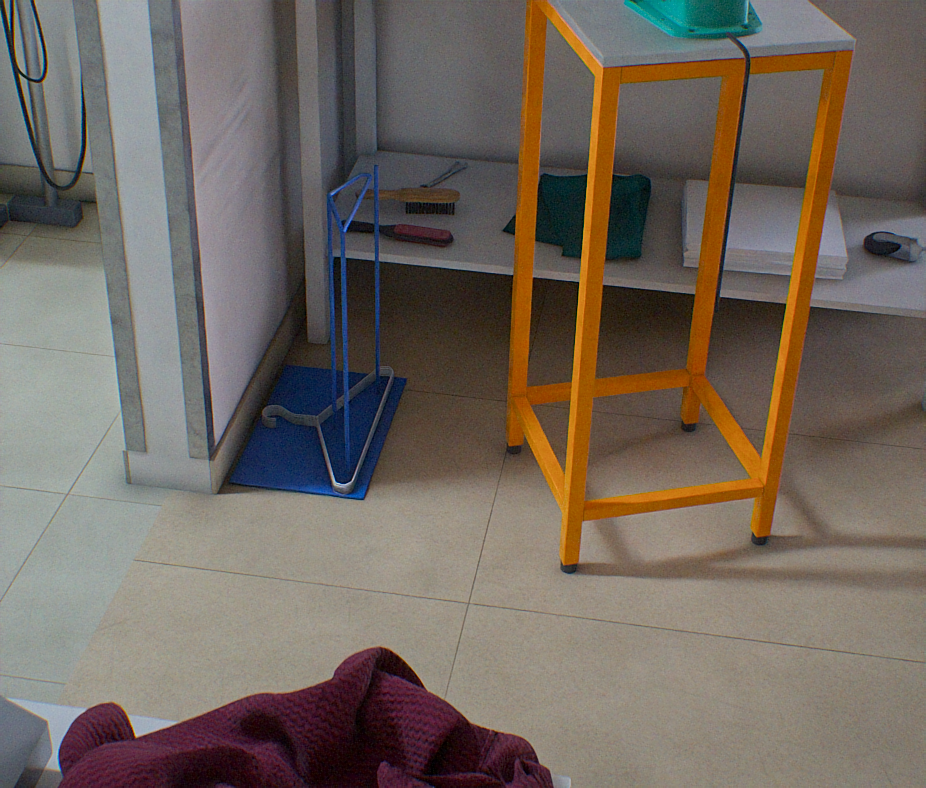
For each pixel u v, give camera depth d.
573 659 2.450
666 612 2.549
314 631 2.486
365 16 3.287
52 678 2.381
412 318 3.303
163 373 2.645
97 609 2.514
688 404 2.942
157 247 2.508
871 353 3.241
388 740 1.039
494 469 2.863
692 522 2.750
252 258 2.868
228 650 2.444
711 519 2.758
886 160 3.342
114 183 2.454
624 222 3.160
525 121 2.528
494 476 2.845
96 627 2.478
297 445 2.897
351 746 1.037
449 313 3.325
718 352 3.226
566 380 3.120
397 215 3.226
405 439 2.934
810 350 3.244
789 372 2.500
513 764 1.043
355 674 1.034
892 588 2.617
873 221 3.269
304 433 2.930
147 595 2.545
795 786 2.244
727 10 2.182
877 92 3.263
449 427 2.971
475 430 2.965
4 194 3.726
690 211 3.172
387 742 1.040
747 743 2.312
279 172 2.989
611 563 2.649
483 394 3.069
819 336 3.292
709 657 2.463
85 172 3.670
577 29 2.205
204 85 2.472
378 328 2.960
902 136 3.307
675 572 2.634
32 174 3.689
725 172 2.677
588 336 2.361
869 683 2.425
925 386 3.065
